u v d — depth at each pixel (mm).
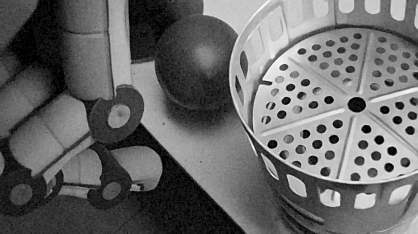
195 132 263
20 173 82
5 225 1349
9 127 96
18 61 110
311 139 154
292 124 159
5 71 109
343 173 143
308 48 177
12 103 96
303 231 211
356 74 162
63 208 1317
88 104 88
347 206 128
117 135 95
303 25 177
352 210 130
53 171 90
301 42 181
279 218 218
